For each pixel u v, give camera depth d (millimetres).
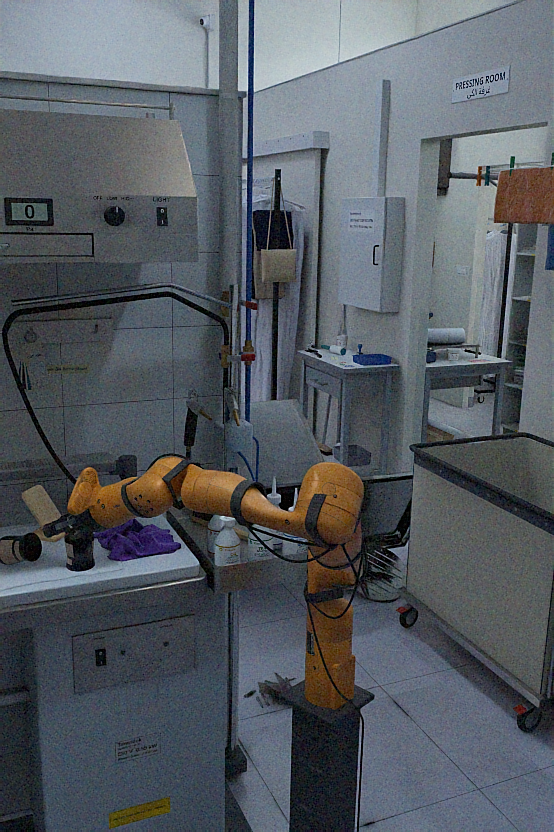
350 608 1566
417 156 4193
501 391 4847
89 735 1825
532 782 2498
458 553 3046
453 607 3110
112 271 2084
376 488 3656
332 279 5185
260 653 3204
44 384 2050
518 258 5953
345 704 1594
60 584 1660
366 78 4600
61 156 1617
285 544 1873
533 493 3478
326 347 4866
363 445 4980
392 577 3736
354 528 1150
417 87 4143
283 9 7093
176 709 1901
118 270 2089
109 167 1644
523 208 2998
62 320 2051
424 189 4230
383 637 3345
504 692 2972
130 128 1712
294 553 1867
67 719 1794
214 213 2156
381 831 2286
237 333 2153
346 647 1566
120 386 2163
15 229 1557
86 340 2086
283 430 3577
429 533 3222
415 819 2335
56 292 2040
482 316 7462
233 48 2014
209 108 2086
